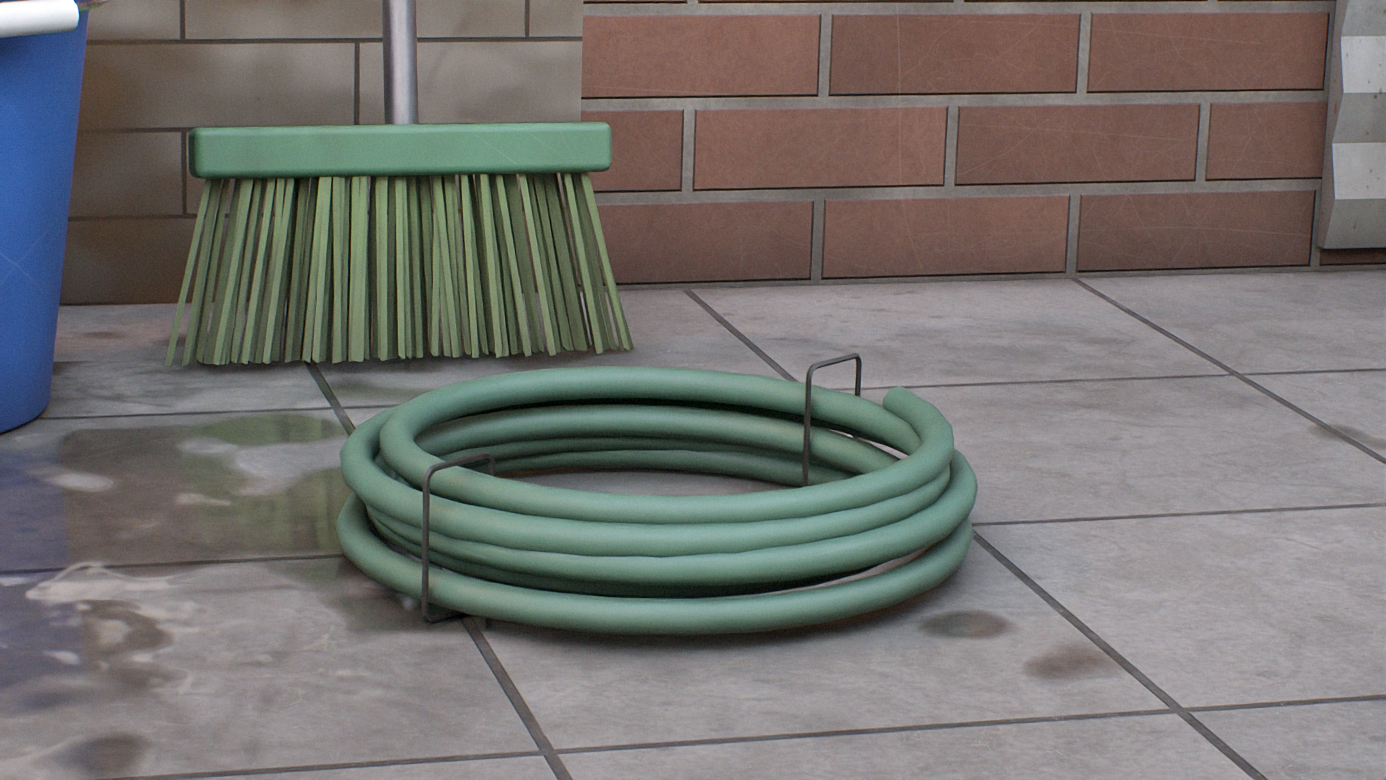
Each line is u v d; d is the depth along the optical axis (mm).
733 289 2336
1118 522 1789
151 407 1962
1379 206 2440
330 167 2037
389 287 2069
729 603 1546
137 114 2199
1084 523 1785
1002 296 2342
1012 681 1525
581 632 1575
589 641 1562
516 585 1579
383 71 2237
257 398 1991
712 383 1818
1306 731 1471
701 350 2151
